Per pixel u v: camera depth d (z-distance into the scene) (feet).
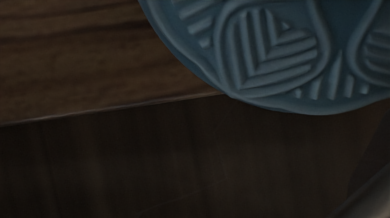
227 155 0.573
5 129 0.541
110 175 0.560
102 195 0.562
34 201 0.554
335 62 0.396
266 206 0.586
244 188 0.580
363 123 0.588
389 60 0.401
